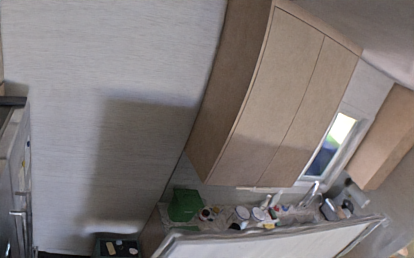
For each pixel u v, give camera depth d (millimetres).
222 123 926
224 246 549
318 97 619
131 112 1246
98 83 1175
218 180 1043
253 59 669
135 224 1858
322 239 510
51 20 1010
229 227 1313
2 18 1030
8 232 819
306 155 821
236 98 811
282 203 1470
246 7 644
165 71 1066
